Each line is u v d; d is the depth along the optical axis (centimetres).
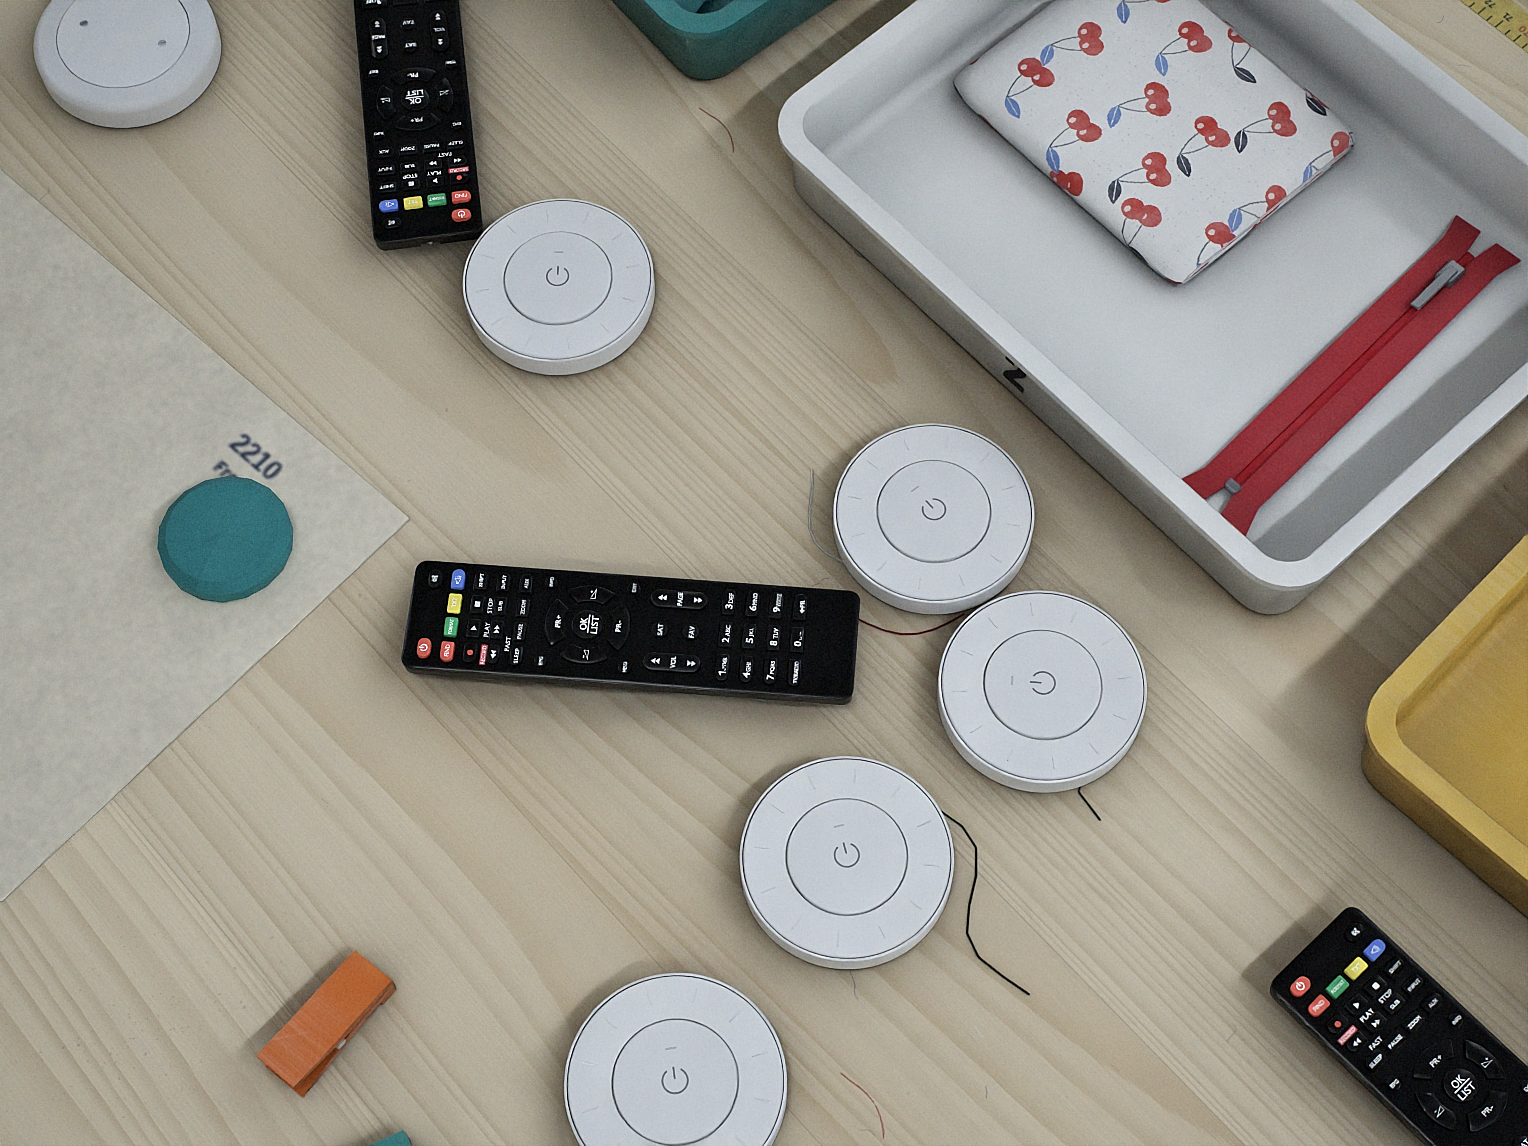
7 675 91.3
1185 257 96.6
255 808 89.0
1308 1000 83.5
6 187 100.8
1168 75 100.2
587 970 86.2
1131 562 92.7
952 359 96.7
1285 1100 83.8
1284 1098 83.8
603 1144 82.1
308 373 96.9
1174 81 100.1
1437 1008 83.6
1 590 92.9
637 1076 82.9
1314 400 94.8
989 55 101.0
